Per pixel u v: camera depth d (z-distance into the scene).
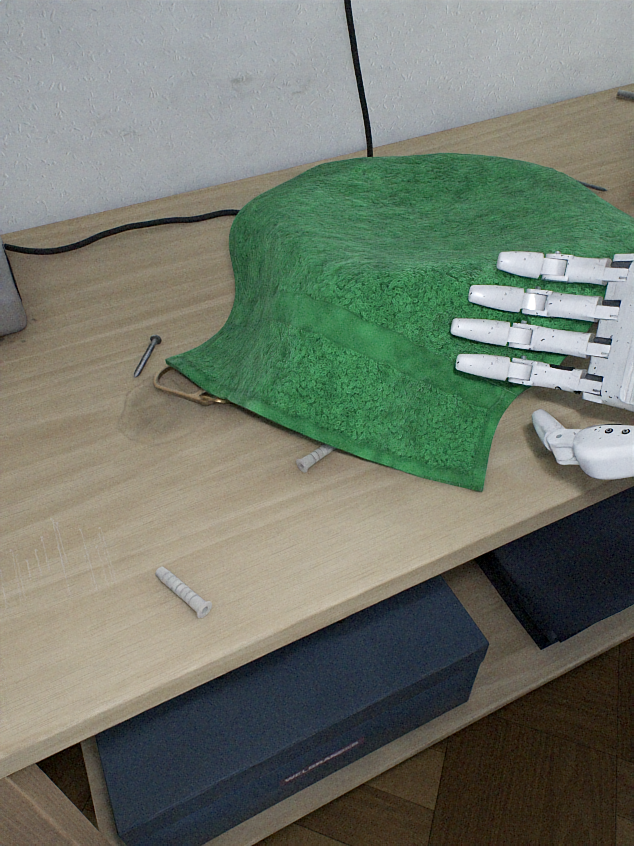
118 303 0.598
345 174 0.554
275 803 0.738
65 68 0.641
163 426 0.488
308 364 0.423
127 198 0.746
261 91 0.736
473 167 0.542
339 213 0.508
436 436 0.451
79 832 0.510
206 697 0.676
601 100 0.889
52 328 0.574
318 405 0.422
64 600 0.390
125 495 0.444
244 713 0.664
